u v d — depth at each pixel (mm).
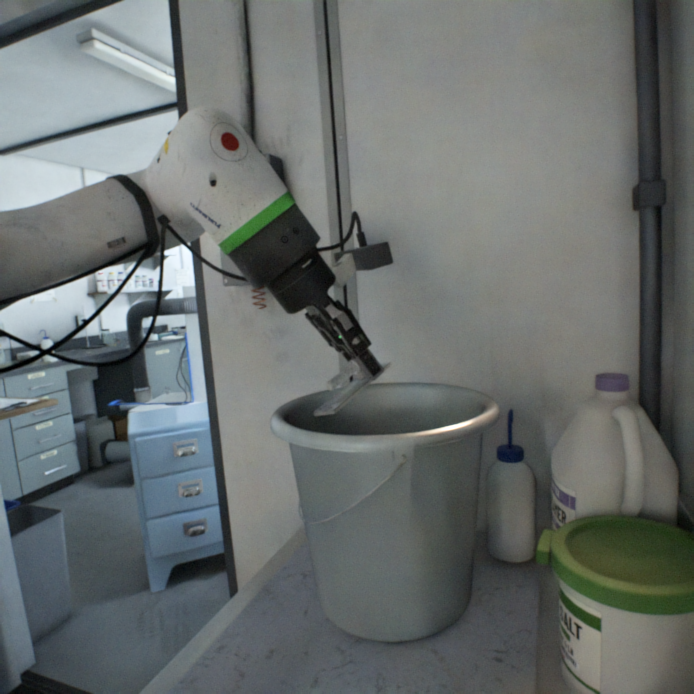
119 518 3010
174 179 543
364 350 606
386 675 553
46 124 3199
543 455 974
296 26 1022
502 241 944
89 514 3089
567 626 501
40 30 1326
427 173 974
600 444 623
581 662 486
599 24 833
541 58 873
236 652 604
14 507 2115
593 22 836
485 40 901
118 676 1722
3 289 517
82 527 2914
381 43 967
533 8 865
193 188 537
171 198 570
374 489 513
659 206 796
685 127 749
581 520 566
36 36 2108
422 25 935
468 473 587
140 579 2336
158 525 2188
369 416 787
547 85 877
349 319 579
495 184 933
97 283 4353
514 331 960
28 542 1891
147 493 2157
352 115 1008
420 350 1031
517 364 967
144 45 2292
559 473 660
